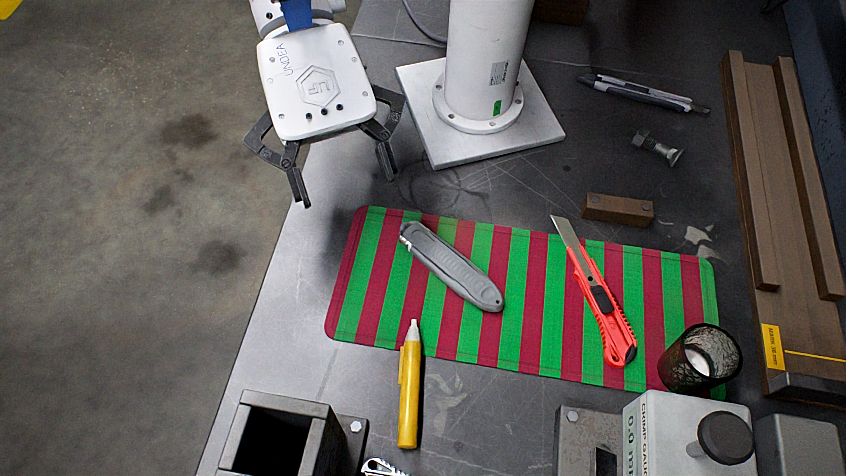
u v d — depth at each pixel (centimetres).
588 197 67.5
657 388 58.3
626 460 42.7
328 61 53.2
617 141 75.4
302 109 52.8
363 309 62.2
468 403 57.5
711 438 34.1
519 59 67.5
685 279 64.8
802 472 35.9
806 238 66.8
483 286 62.1
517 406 57.4
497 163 73.1
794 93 76.3
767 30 87.2
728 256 66.7
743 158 70.7
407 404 55.3
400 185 71.1
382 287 63.6
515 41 63.7
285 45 52.7
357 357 59.7
